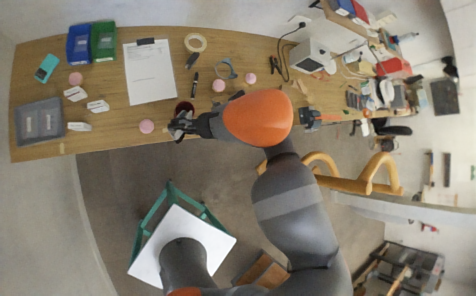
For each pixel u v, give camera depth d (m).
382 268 2.844
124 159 1.287
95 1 0.459
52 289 0.448
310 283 0.232
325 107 1.190
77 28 0.528
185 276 0.568
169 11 0.660
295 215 0.271
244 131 0.377
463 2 0.219
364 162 2.693
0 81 0.358
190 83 0.804
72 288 0.604
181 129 0.505
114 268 1.162
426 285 1.813
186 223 0.786
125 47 0.672
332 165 1.717
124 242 1.231
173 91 0.767
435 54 1.159
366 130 2.749
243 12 0.759
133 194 1.302
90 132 0.612
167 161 1.437
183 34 0.792
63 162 0.926
